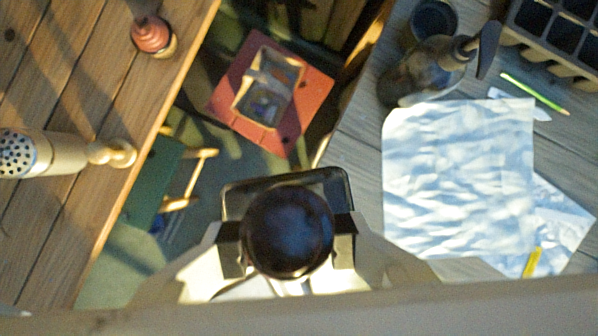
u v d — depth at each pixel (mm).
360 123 384
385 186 388
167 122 1139
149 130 423
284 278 82
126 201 713
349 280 1213
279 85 591
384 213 389
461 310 50
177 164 728
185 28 422
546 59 377
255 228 77
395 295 55
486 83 395
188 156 855
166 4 419
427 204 393
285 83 710
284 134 735
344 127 383
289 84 730
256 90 724
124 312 55
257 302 55
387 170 387
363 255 88
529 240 404
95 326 51
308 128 1179
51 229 421
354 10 761
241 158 1164
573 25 354
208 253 85
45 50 409
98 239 424
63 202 419
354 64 932
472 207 397
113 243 1140
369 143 386
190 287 79
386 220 390
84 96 415
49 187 416
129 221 715
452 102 391
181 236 1158
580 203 410
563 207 407
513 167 399
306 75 734
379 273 83
